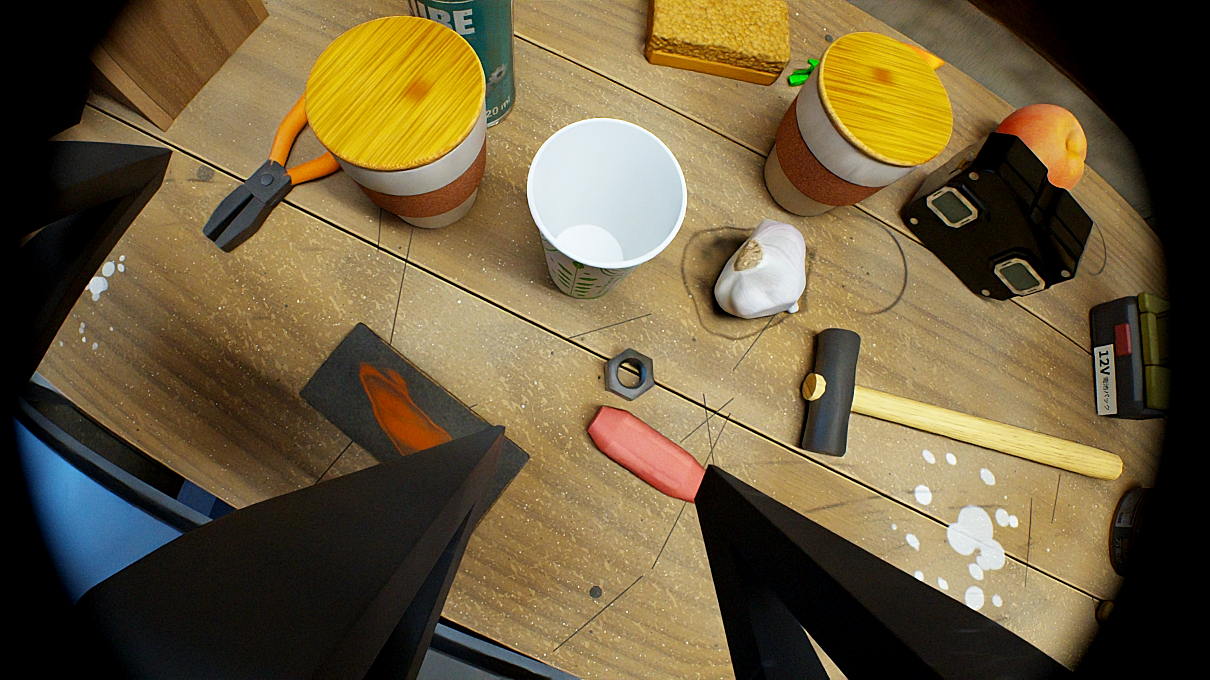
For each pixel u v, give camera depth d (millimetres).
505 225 353
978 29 389
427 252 343
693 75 392
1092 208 426
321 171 334
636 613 318
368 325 330
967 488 360
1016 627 346
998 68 412
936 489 357
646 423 340
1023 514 362
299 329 324
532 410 333
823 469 349
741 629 83
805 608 68
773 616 83
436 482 69
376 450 306
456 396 329
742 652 81
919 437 362
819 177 313
